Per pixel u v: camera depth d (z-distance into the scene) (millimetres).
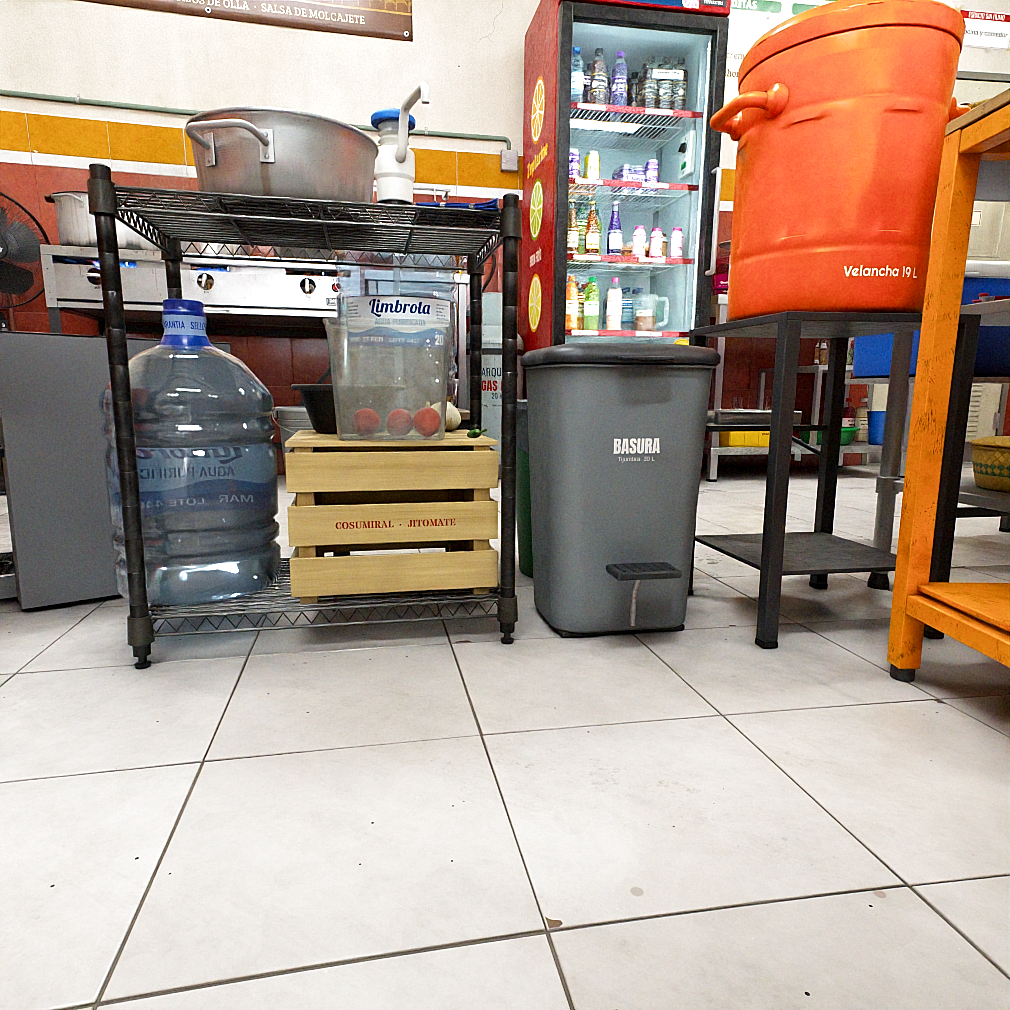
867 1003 517
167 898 612
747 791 774
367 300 1467
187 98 3198
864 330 1300
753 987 527
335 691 1016
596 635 1249
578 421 1153
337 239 1318
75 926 584
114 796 761
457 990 520
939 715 964
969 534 2171
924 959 557
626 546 1212
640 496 1198
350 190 1107
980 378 1706
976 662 1154
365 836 692
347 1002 511
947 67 1116
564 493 1184
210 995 518
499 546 1952
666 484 1203
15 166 3113
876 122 1098
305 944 562
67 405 1350
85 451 1377
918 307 1186
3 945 567
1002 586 1044
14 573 1424
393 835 693
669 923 585
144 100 3169
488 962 545
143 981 530
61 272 2679
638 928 579
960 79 3879
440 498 1493
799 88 1132
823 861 664
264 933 573
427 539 1173
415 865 651
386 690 1021
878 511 1550
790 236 1168
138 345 1408
